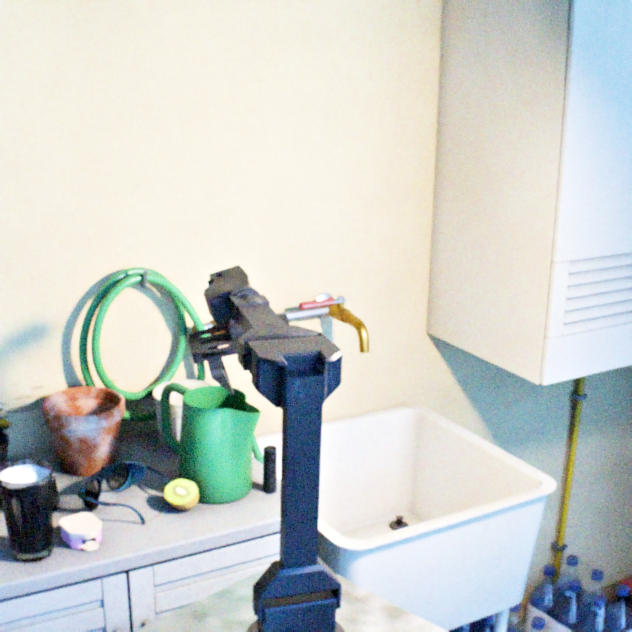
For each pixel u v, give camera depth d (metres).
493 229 1.936
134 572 1.468
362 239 2.035
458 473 2.060
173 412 1.766
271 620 1.115
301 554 1.104
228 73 1.783
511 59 1.814
